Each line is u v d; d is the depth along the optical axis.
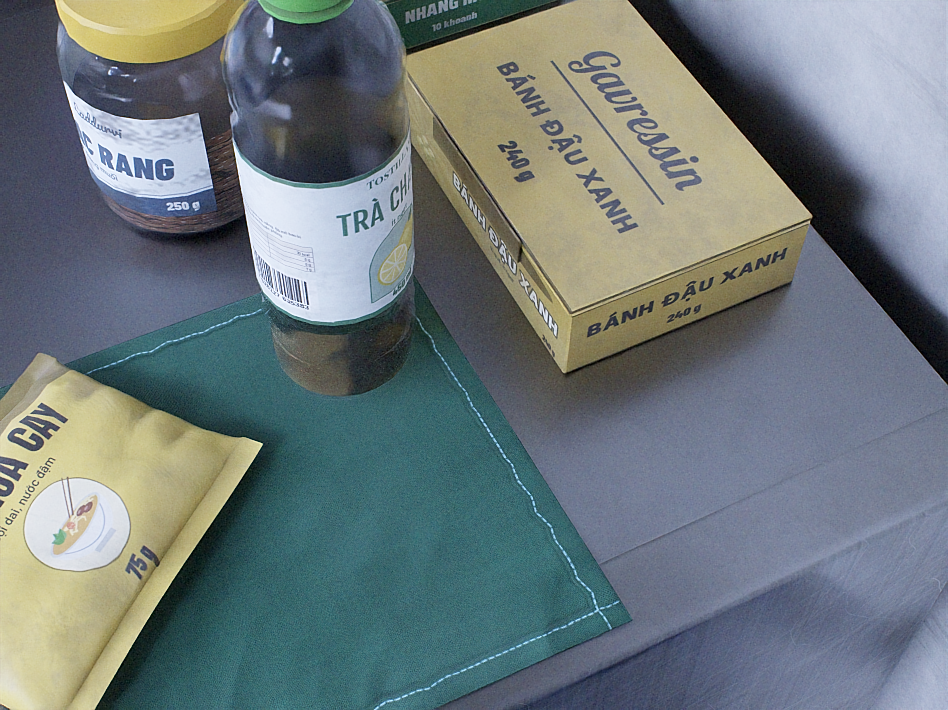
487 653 0.532
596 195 0.613
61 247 0.652
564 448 0.588
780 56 0.734
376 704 0.519
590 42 0.673
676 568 0.555
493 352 0.618
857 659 0.695
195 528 0.549
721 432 0.594
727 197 0.613
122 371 0.608
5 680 0.502
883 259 0.714
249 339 0.620
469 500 0.572
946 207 0.652
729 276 0.613
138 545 0.531
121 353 0.614
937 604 0.787
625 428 0.595
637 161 0.626
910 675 0.846
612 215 0.606
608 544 0.561
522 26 0.679
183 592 0.546
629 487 0.577
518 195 0.613
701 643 0.564
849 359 0.618
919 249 0.683
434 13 0.725
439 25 0.732
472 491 0.574
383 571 0.552
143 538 0.533
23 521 0.530
